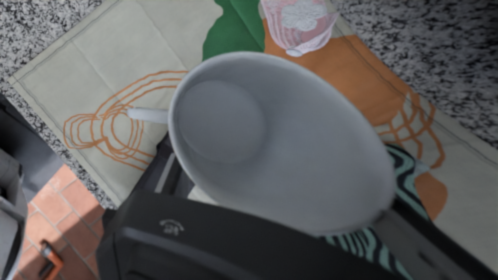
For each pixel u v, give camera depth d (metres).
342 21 0.363
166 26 0.343
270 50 0.361
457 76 0.384
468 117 0.392
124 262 0.110
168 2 0.338
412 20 0.370
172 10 0.340
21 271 1.403
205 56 0.355
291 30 0.327
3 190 0.897
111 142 0.361
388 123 0.389
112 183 0.371
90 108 0.351
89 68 0.342
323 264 0.094
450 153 0.397
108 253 0.113
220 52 0.356
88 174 0.366
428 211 0.407
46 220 1.376
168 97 0.359
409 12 0.368
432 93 0.386
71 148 0.357
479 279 0.114
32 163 1.139
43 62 0.335
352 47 0.370
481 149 0.397
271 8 0.334
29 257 1.397
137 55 0.346
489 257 0.414
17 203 0.776
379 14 0.366
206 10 0.345
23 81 0.337
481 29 0.375
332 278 0.091
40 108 0.344
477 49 0.379
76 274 1.437
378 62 0.375
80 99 0.348
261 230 0.101
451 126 0.392
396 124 0.389
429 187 0.403
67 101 0.346
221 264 0.093
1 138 1.109
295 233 0.101
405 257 0.134
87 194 1.376
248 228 0.102
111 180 0.370
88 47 0.337
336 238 0.358
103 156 0.363
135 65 0.347
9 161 0.989
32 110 0.345
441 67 0.381
